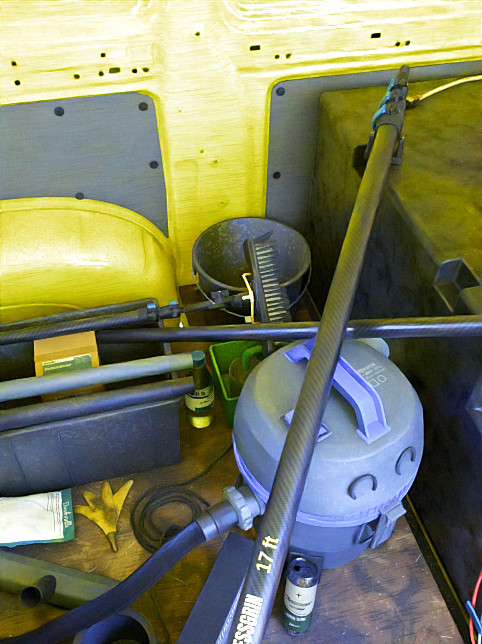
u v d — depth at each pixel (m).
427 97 1.443
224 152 1.578
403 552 1.262
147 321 1.348
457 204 1.149
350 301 1.003
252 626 0.747
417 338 1.163
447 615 1.178
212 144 1.555
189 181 1.616
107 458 1.314
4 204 1.540
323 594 1.203
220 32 1.386
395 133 1.211
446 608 1.187
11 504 1.273
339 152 1.379
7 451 1.210
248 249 1.384
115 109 1.459
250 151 1.602
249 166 1.629
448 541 1.178
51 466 1.282
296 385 1.019
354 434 0.954
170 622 1.166
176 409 1.255
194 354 1.338
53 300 1.536
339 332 0.968
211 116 1.504
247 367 1.446
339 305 0.990
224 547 1.069
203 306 1.370
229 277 1.765
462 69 1.607
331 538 1.063
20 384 1.204
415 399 1.013
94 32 1.333
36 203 1.556
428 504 1.236
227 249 1.705
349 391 0.945
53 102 1.414
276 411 0.984
